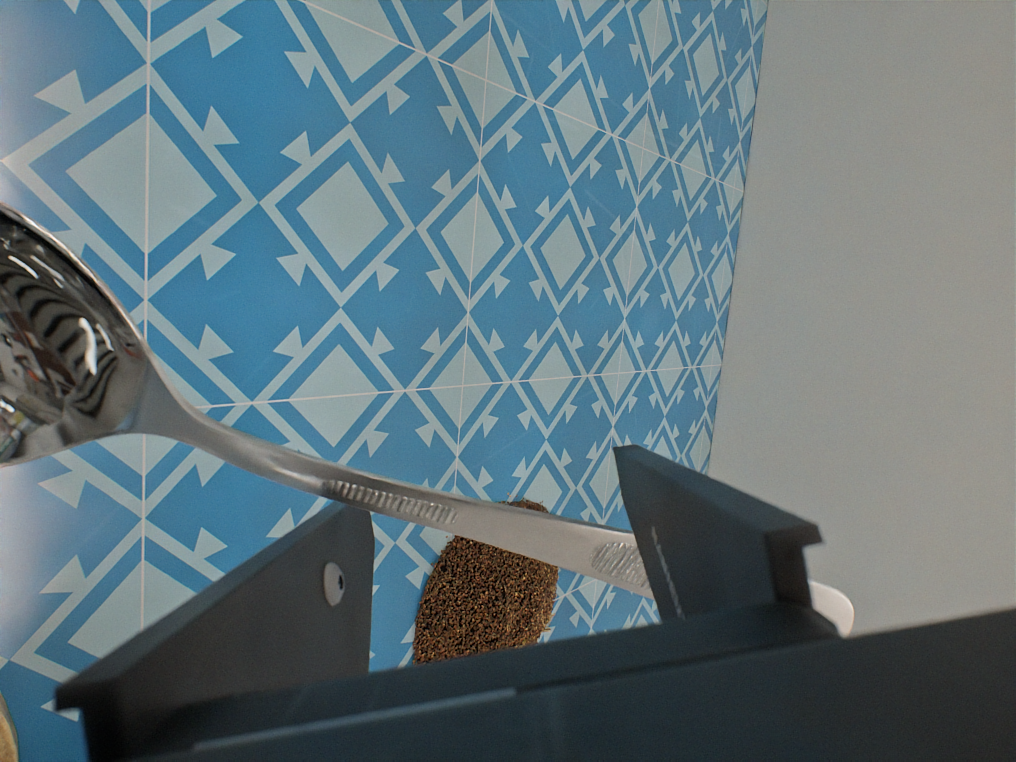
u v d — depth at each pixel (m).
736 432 0.675
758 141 0.648
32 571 0.239
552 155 0.426
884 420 0.582
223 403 0.284
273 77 0.279
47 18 0.218
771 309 0.646
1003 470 0.525
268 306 0.293
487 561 0.413
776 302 0.642
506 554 0.424
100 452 0.250
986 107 0.523
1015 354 0.517
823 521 0.620
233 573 0.071
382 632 0.376
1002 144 0.517
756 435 0.661
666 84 0.518
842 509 0.608
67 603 0.250
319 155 0.301
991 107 0.521
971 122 0.530
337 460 0.334
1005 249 0.519
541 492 0.473
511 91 0.388
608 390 0.522
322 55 0.294
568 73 0.425
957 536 0.548
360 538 0.114
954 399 0.546
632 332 0.536
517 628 0.418
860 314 0.592
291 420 0.310
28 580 0.239
